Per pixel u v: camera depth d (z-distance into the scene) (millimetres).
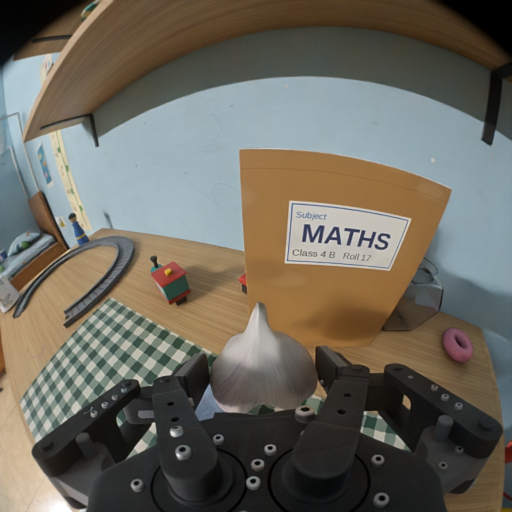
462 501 83
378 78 120
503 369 277
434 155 159
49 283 381
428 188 101
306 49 121
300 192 120
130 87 210
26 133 140
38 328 267
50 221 846
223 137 269
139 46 89
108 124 293
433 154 159
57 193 638
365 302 194
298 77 160
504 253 169
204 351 255
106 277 373
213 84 196
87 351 242
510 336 228
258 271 172
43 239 895
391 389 69
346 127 193
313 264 164
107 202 516
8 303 291
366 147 202
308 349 259
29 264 785
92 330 272
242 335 115
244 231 144
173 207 427
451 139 129
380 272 164
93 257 457
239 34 113
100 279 357
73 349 242
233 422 53
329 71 139
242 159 105
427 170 179
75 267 427
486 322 255
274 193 122
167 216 456
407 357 241
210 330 281
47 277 405
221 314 303
